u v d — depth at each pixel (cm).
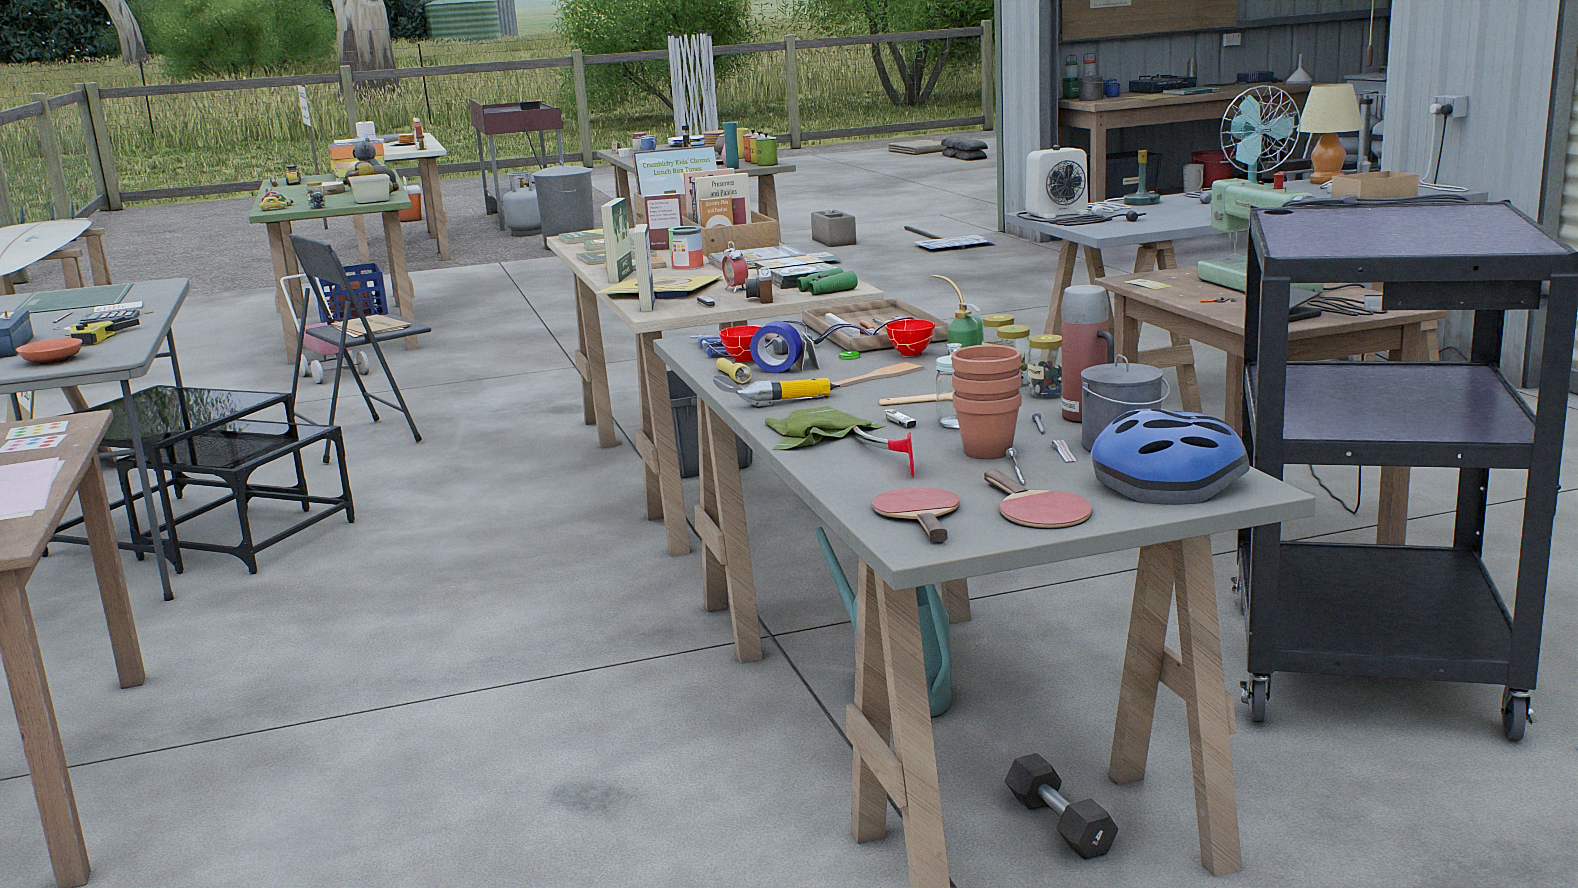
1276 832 283.7
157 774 333.8
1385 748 311.4
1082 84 919.4
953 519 244.2
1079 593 398.8
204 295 935.5
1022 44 918.7
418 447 574.5
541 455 553.9
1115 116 903.1
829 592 410.1
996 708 338.6
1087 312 285.0
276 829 307.6
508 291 885.2
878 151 1521.4
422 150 990.5
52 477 313.8
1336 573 353.0
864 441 284.1
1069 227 522.0
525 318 804.0
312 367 687.9
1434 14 575.6
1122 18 959.1
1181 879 270.9
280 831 306.7
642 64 1957.4
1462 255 280.8
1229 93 918.1
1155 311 429.2
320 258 558.5
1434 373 343.3
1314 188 573.6
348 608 420.9
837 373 342.6
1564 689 331.5
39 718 280.7
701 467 381.6
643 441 452.2
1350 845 278.2
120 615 373.5
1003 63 942.5
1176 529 237.5
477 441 577.5
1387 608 332.5
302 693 369.3
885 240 979.8
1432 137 571.7
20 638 275.7
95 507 364.5
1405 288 289.7
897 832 291.5
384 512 501.1
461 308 842.7
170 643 404.9
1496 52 548.5
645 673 367.7
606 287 466.1
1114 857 278.8
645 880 281.0
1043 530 236.7
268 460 454.1
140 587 447.4
